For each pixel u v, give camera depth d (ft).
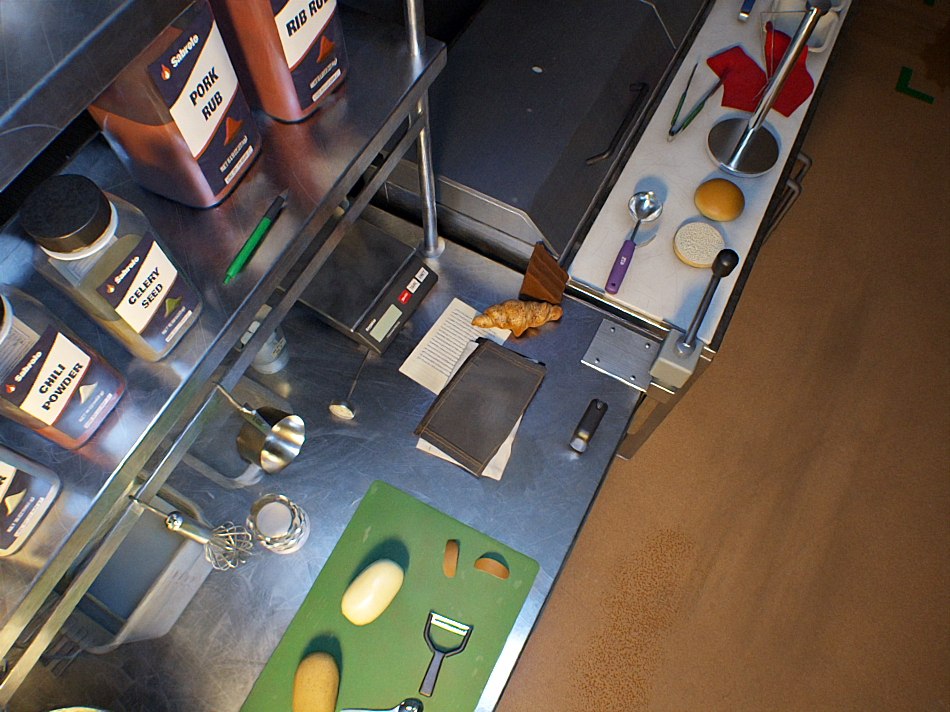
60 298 2.354
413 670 3.244
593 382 3.925
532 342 4.024
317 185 2.572
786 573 6.345
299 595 3.415
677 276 4.194
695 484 6.687
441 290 4.159
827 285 7.663
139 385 2.224
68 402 1.969
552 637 6.085
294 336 4.014
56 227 1.692
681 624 6.146
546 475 3.694
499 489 3.658
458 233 4.327
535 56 4.319
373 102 2.750
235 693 3.223
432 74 2.907
